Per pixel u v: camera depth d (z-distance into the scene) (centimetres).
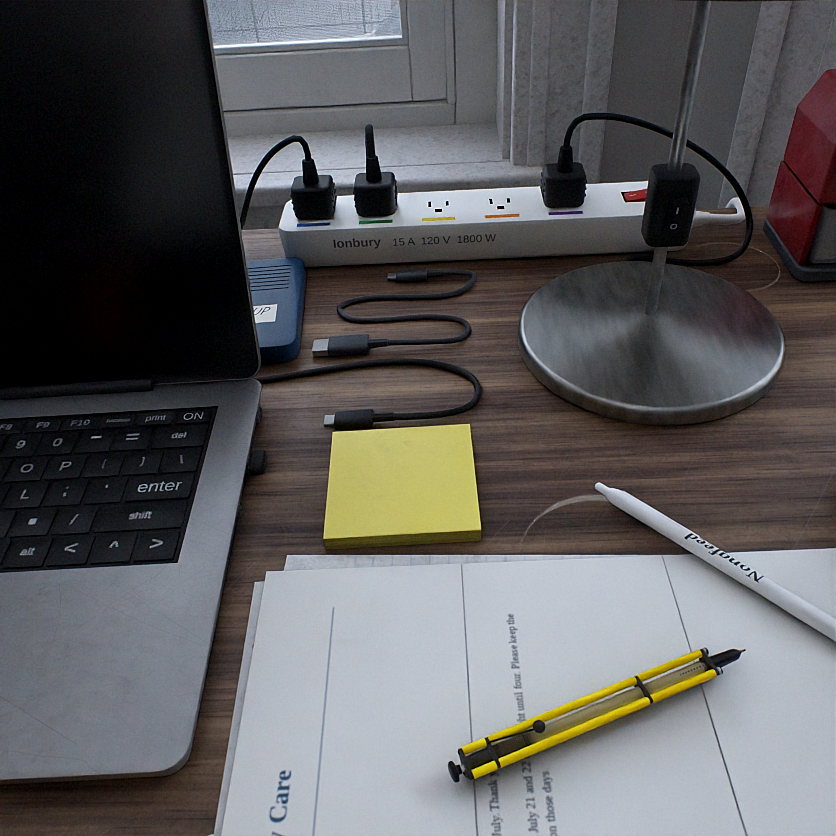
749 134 72.0
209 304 44.0
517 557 36.7
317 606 35.2
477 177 79.1
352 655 33.2
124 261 43.0
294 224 55.9
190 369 45.6
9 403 45.6
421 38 84.0
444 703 31.4
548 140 78.7
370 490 39.5
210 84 39.4
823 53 65.4
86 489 40.2
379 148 85.6
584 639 33.2
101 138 40.4
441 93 87.9
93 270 43.2
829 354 47.0
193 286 43.6
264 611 35.1
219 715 31.7
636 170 82.4
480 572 36.1
